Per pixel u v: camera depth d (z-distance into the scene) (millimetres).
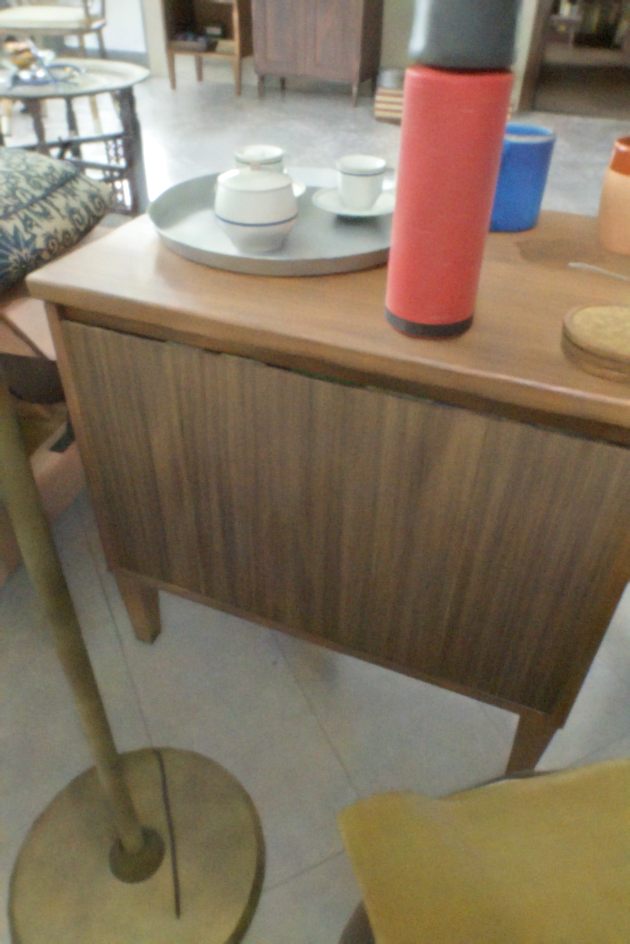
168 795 802
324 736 895
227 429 677
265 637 1019
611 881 462
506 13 435
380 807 501
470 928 420
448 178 491
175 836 762
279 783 845
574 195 2773
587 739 899
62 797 804
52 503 893
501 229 776
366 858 475
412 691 951
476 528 628
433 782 849
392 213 819
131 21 4780
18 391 804
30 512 429
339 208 809
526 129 773
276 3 3879
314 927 724
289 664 982
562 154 3287
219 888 727
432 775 857
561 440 543
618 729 911
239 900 721
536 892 451
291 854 781
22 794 829
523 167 732
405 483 629
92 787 812
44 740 884
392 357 556
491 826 506
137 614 964
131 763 837
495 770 863
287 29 3935
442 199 500
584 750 886
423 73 464
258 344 600
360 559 711
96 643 1005
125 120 1861
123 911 704
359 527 685
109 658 985
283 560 760
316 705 931
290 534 731
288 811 818
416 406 577
